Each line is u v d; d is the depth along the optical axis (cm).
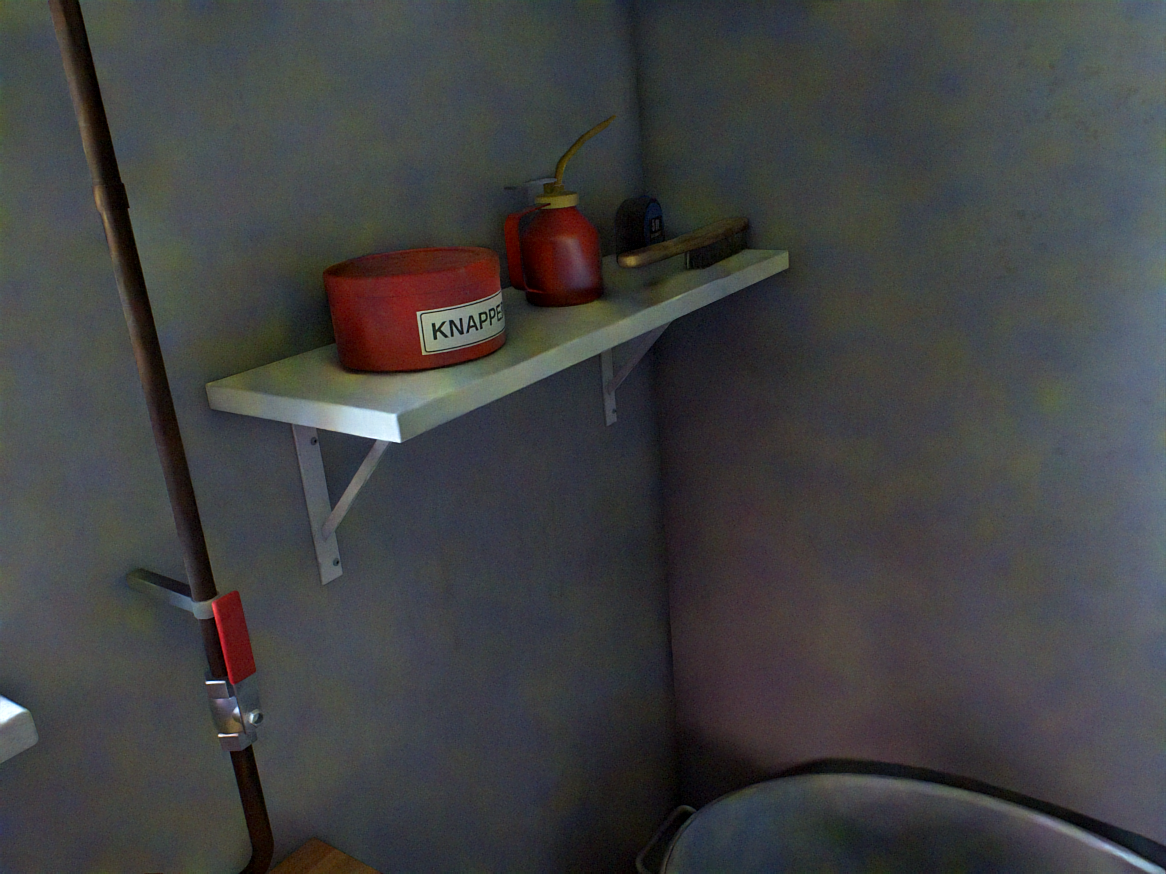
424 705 97.7
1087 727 109.0
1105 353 95.9
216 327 73.2
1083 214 93.2
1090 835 106.8
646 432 126.6
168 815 75.0
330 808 88.9
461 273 70.3
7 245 60.6
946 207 99.9
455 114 91.0
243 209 73.8
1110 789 109.8
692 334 121.6
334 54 78.9
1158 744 105.1
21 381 62.2
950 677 116.5
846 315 109.5
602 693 125.6
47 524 64.7
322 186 79.5
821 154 105.4
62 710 67.1
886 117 100.5
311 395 67.4
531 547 109.1
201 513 74.1
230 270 73.6
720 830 115.5
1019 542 106.6
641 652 132.7
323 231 80.2
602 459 118.8
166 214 68.8
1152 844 109.1
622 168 114.6
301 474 81.2
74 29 53.4
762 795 117.8
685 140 113.8
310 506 82.2
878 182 103.0
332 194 80.5
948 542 111.3
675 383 125.3
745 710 135.9
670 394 126.3
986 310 100.9
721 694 137.4
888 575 116.8
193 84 69.3
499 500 103.4
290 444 80.1
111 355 66.8
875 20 98.1
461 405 66.7
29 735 60.4
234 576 77.2
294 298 78.6
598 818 128.7
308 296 79.7
